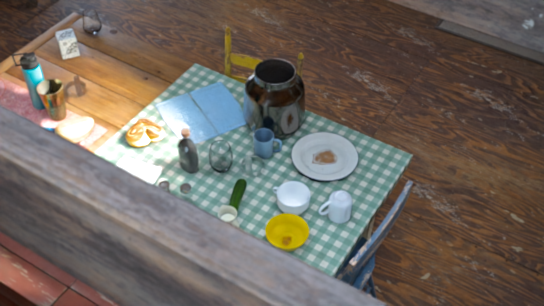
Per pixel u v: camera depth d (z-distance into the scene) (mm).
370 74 4219
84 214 562
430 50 4396
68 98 2903
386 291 3131
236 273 492
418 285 3155
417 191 3556
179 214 530
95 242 586
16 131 592
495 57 4353
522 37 933
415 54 4365
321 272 495
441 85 4154
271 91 2569
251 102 2613
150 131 2700
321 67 4261
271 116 2608
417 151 3760
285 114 2610
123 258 574
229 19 4608
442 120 3936
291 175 2609
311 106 4007
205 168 2629
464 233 3369
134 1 4744
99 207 539
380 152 2700
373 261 2709
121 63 3073
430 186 3582
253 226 2436
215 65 4263
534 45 931
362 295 481
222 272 496
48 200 585
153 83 2979
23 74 2723
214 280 507
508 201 3516
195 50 4367
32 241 671
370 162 2662
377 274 3195
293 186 2489
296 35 4491
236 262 499
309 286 486
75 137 2670
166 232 517
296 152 2669
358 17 4642
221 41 4436
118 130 2772
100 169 562
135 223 526
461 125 3909
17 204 631
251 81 2625
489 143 3810
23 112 2838
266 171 2622
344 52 4370
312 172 2598
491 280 3179
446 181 3607
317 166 2638
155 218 527
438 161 3709
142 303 613
